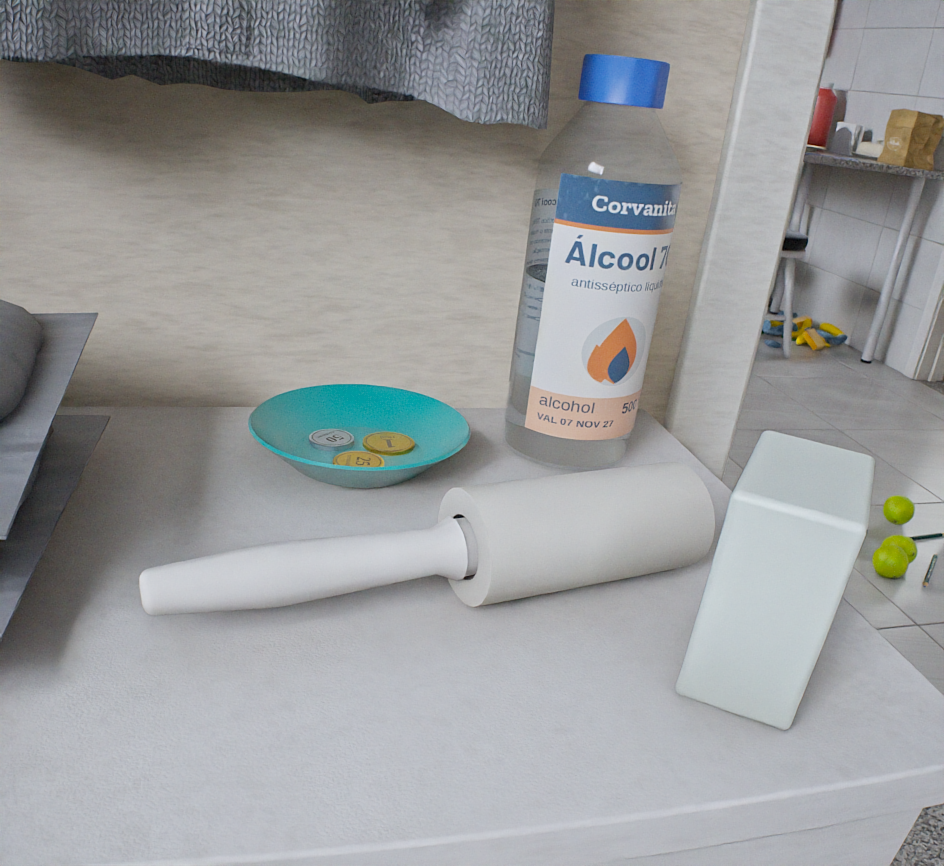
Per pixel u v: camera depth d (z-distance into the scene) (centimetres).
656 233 38.9
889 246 302.5
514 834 22.3
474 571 31.0
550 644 30.2
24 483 24.8
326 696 26.6
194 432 44.2
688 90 46.4
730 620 26.0
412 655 28.9
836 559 23.8
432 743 25.1
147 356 47.0
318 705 26.2
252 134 42.9
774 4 44.0
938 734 27.0
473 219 47.4
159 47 32.3
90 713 24.7
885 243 304.6
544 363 41.8
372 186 45.4
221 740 24.3
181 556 33.2
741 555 25.1
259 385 49.3
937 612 150.8
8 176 41.2
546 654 29.7
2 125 40.0
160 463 40.5
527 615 31.8
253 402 49.7
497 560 29.5
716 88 46.7
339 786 23.2
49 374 32.2
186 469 40.2
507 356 51.7
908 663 30.7
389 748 24.8
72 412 45.1
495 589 30.1
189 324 46.7
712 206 49.5
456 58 34.1
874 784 25.0
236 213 44.5
